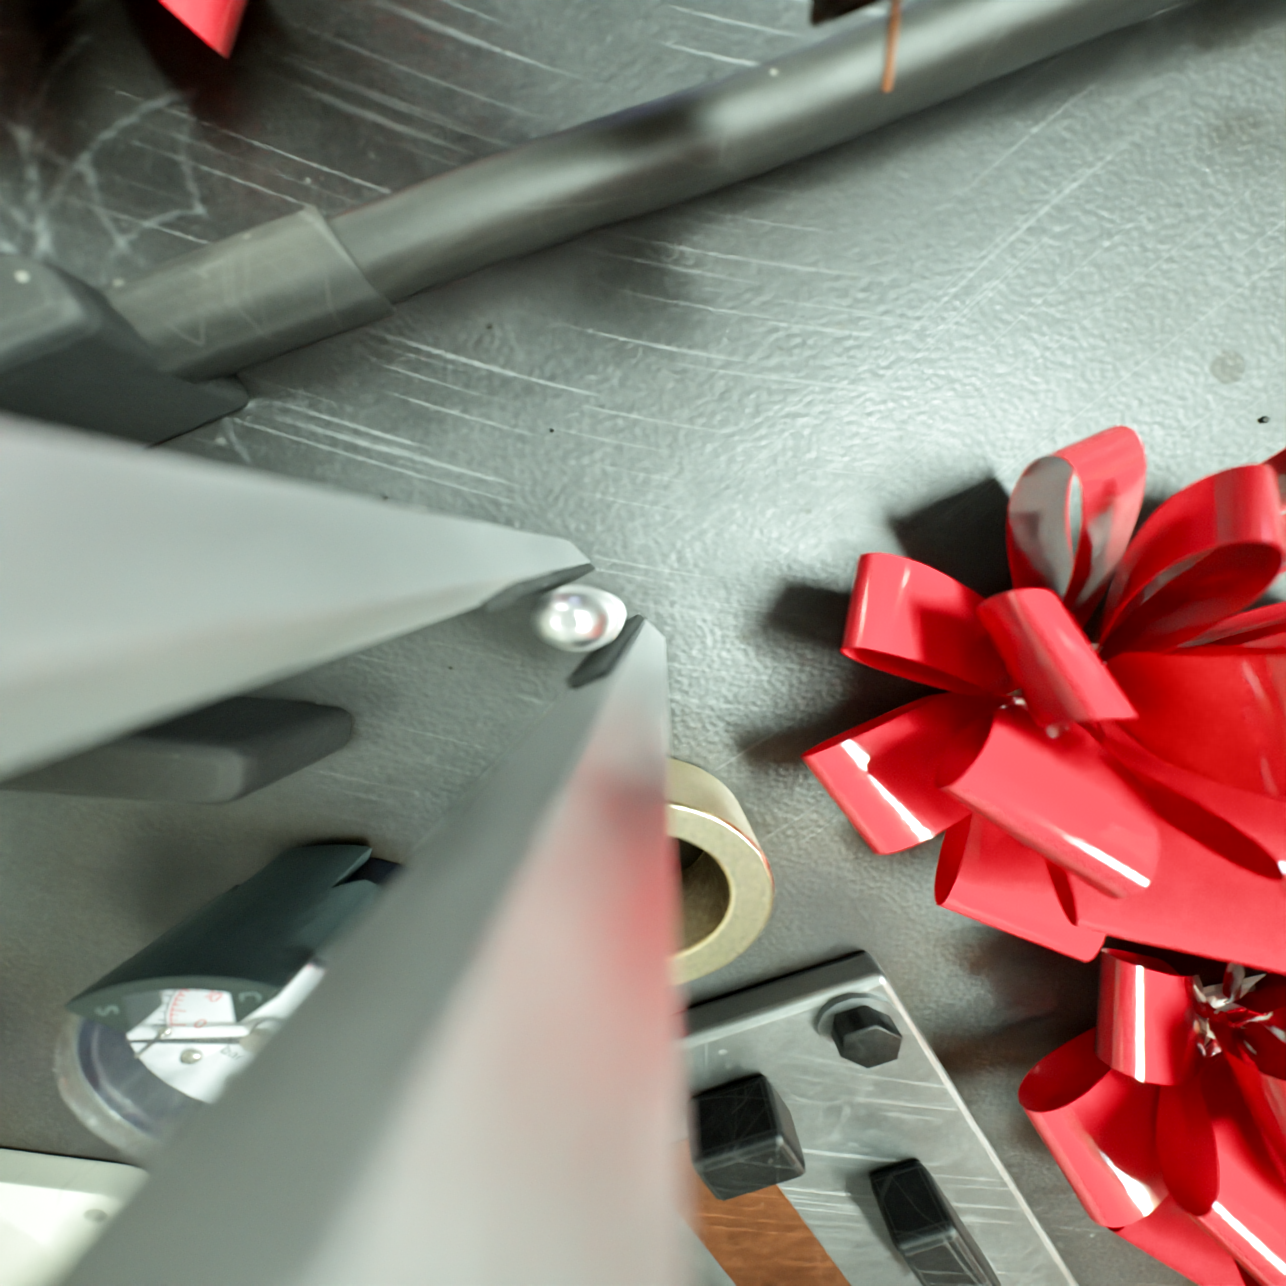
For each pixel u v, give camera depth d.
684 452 0.080
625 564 0.083
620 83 0.072
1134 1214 0.079
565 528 0.082
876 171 0.075
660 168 0.062
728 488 0.081
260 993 0.058
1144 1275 0.112
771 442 0.080
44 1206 0.094
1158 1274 0.112
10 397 0.059
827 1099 0.092
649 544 0.083
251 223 0.073
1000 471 0.082
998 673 0.075
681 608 0.085
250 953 0.062
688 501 0.082
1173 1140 0.082
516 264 0.075
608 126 0.058
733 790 0.090
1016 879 0.075
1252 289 0.079
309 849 0.085
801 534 0.083
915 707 0.085
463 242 0.062
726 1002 0.095
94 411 0.066
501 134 0.072
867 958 0.094
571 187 0.060
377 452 0.079
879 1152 0.095
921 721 0.076
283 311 0.062
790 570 0.084
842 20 0.071
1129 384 0.081
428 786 0.088
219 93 0.071
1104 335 0.079
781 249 0.076
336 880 0.077
